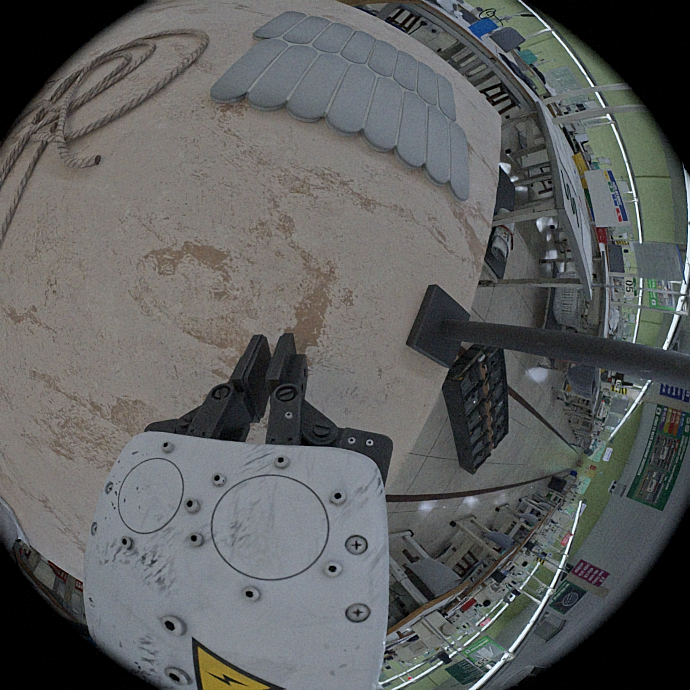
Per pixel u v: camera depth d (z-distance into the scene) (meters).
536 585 6.523
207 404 0.091
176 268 0.127
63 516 0.079
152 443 0.064
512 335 0.133
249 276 0.147
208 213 0.129
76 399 0.102
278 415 0.086
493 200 0.237
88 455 0.106
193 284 0.134
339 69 0.130
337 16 0.105
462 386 1.228
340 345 0.179
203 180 0.123
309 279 0.163
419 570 0.944
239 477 0.056
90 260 0.098
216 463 0.060
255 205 0.141
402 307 0.196
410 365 0.207
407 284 0.195
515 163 1.529
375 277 0.182
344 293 0.174
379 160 0.170
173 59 0.068
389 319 0.192
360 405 0.193
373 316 0.186
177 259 0.127
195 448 0.064
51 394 0.089
